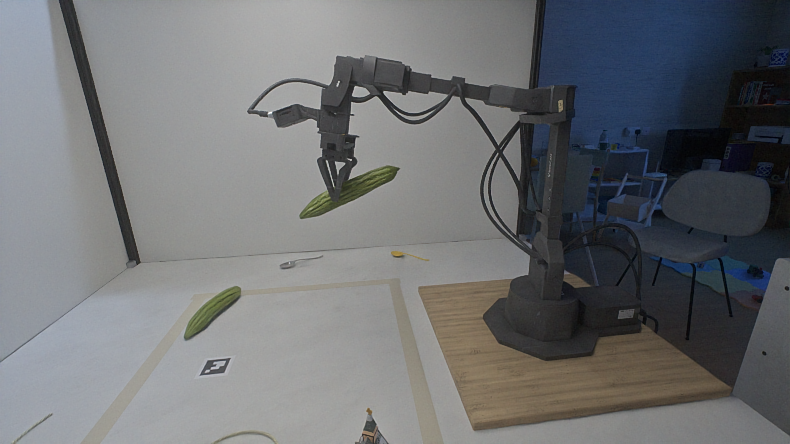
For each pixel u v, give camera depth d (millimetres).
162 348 708
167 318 810
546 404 538
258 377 627
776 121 3743
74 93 906
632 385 571
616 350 652
